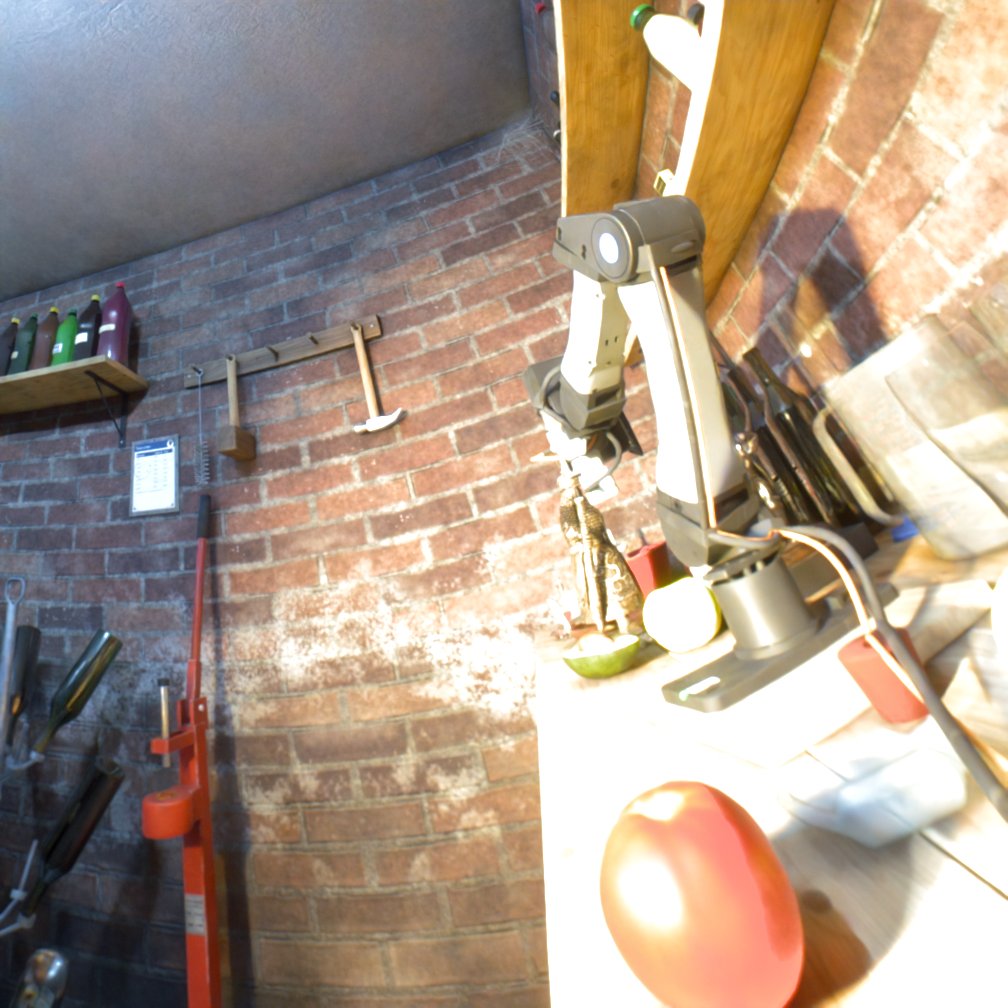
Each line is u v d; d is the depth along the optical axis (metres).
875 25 0.372
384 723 0.659
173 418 1.381
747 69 0.454
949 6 0.283
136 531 1.129
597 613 0.425
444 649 0.744
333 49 1.489
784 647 0.184
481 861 0.429
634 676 0.303
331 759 0.623
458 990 0.290
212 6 1.346
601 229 0.396
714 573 0.248
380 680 0.729
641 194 1.101
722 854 0.058
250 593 0.942
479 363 1.222
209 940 0.345
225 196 1.795
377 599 0.865
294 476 1.150
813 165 0.521
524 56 1.609
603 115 0.948
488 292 1.364
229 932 0.400
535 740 0.561
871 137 0.414
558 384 0.547
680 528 0.288
